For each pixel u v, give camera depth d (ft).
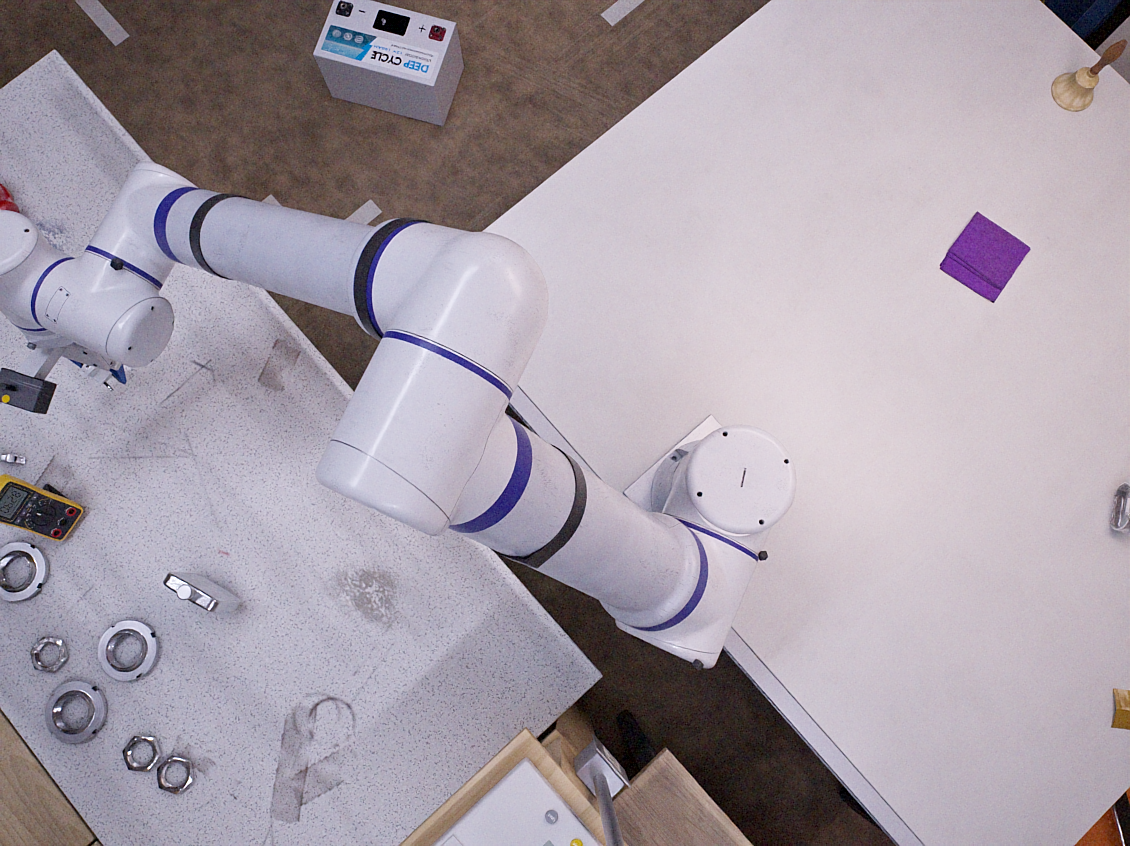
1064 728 4.750
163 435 4.773
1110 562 4.923
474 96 8.047
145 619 4.587
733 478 4.015
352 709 4.512
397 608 4.611
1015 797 4.680
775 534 4.936
